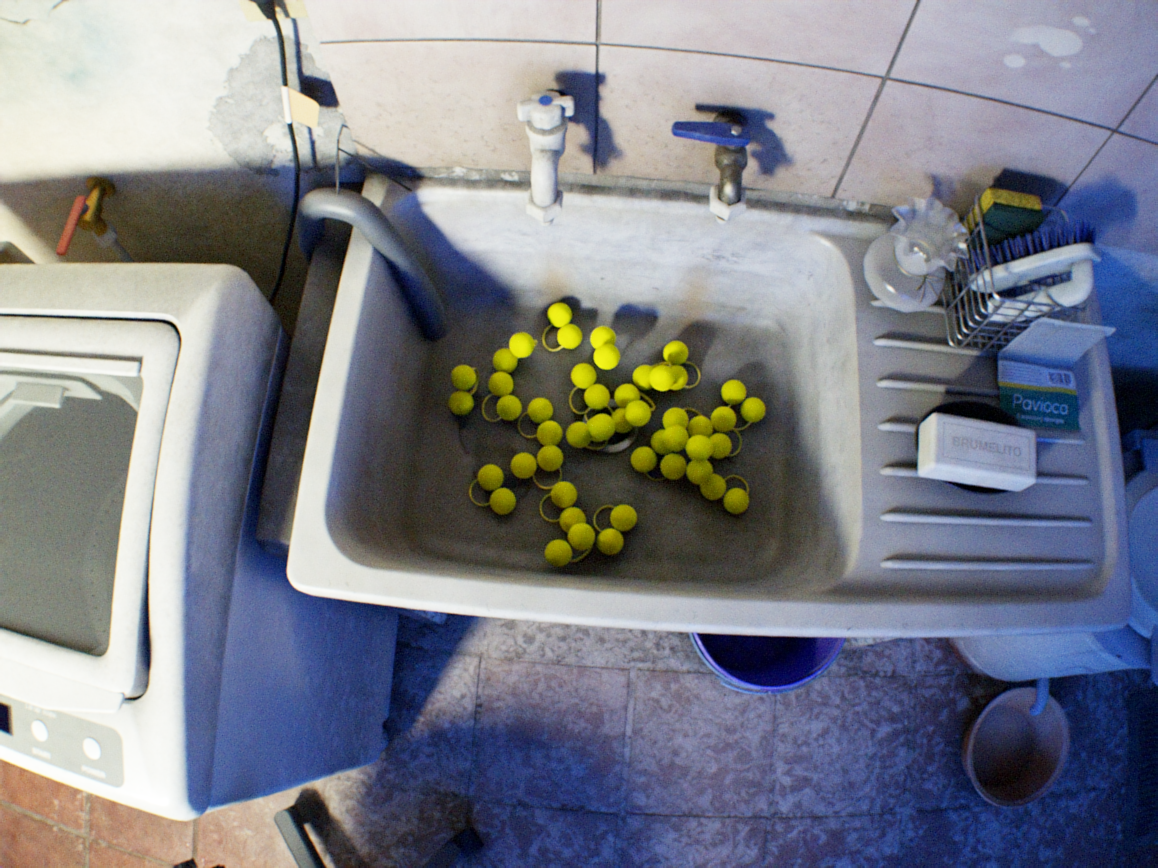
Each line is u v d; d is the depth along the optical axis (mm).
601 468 954
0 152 825
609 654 1551
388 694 1477
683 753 1481
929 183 798
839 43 628
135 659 627
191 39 670
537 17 638
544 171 713
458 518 933
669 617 714
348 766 1174
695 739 1491
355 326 809
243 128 812
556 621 724
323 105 776
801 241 881
